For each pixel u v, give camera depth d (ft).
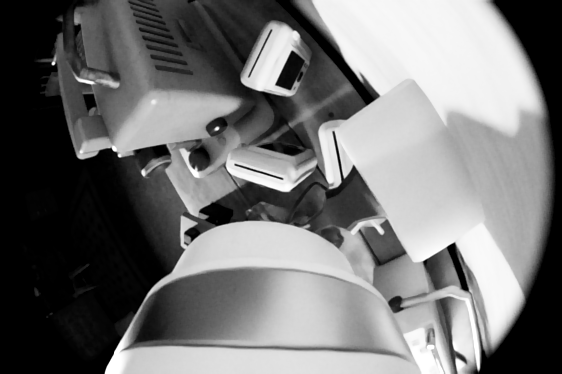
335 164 0.783
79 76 0.443
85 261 7.832
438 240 0.287
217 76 0.861
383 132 0.286
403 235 0.302
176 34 0.753
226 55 1.097
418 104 0.264
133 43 0.538
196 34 0.896
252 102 1.039
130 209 5.445
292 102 1.194
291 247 0.266
